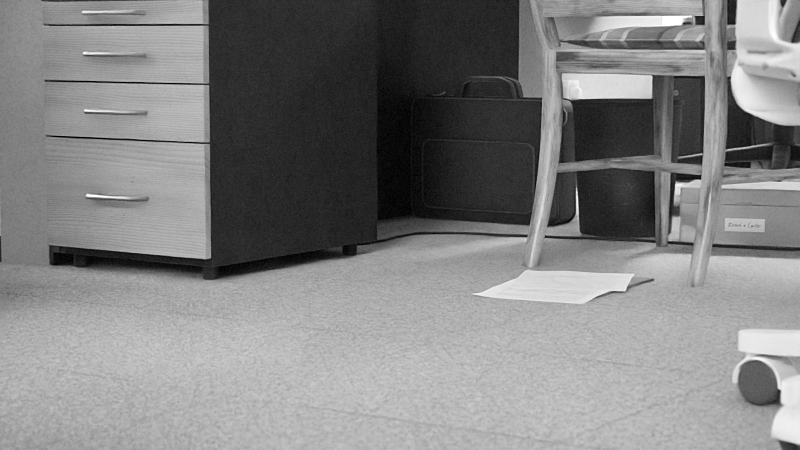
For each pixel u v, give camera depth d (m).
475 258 3.874
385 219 4.676
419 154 4.692
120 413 2.302
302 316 3.085
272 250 3.646
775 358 2.353
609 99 4.466
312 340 2.846
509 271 3.664
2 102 3.766
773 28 2.028
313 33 3.716
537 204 3.751
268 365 2.633
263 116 3.595
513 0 5.109
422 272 3.649
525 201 4.514
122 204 3.585
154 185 3.533
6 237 3.796
